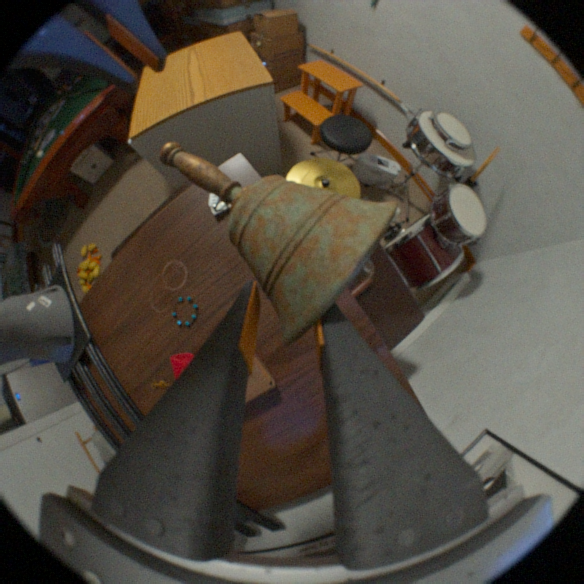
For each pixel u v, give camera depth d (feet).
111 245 4.362
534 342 1.211
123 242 1.988
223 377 0.177
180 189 2.004
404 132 3.528
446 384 2.019
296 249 0.255
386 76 2.619
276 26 2.286
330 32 2.368
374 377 0.165
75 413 2.907
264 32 2.494
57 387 3.238
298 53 3.341
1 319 0.491
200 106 1.877
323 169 2.799
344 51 2.700
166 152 0.375
